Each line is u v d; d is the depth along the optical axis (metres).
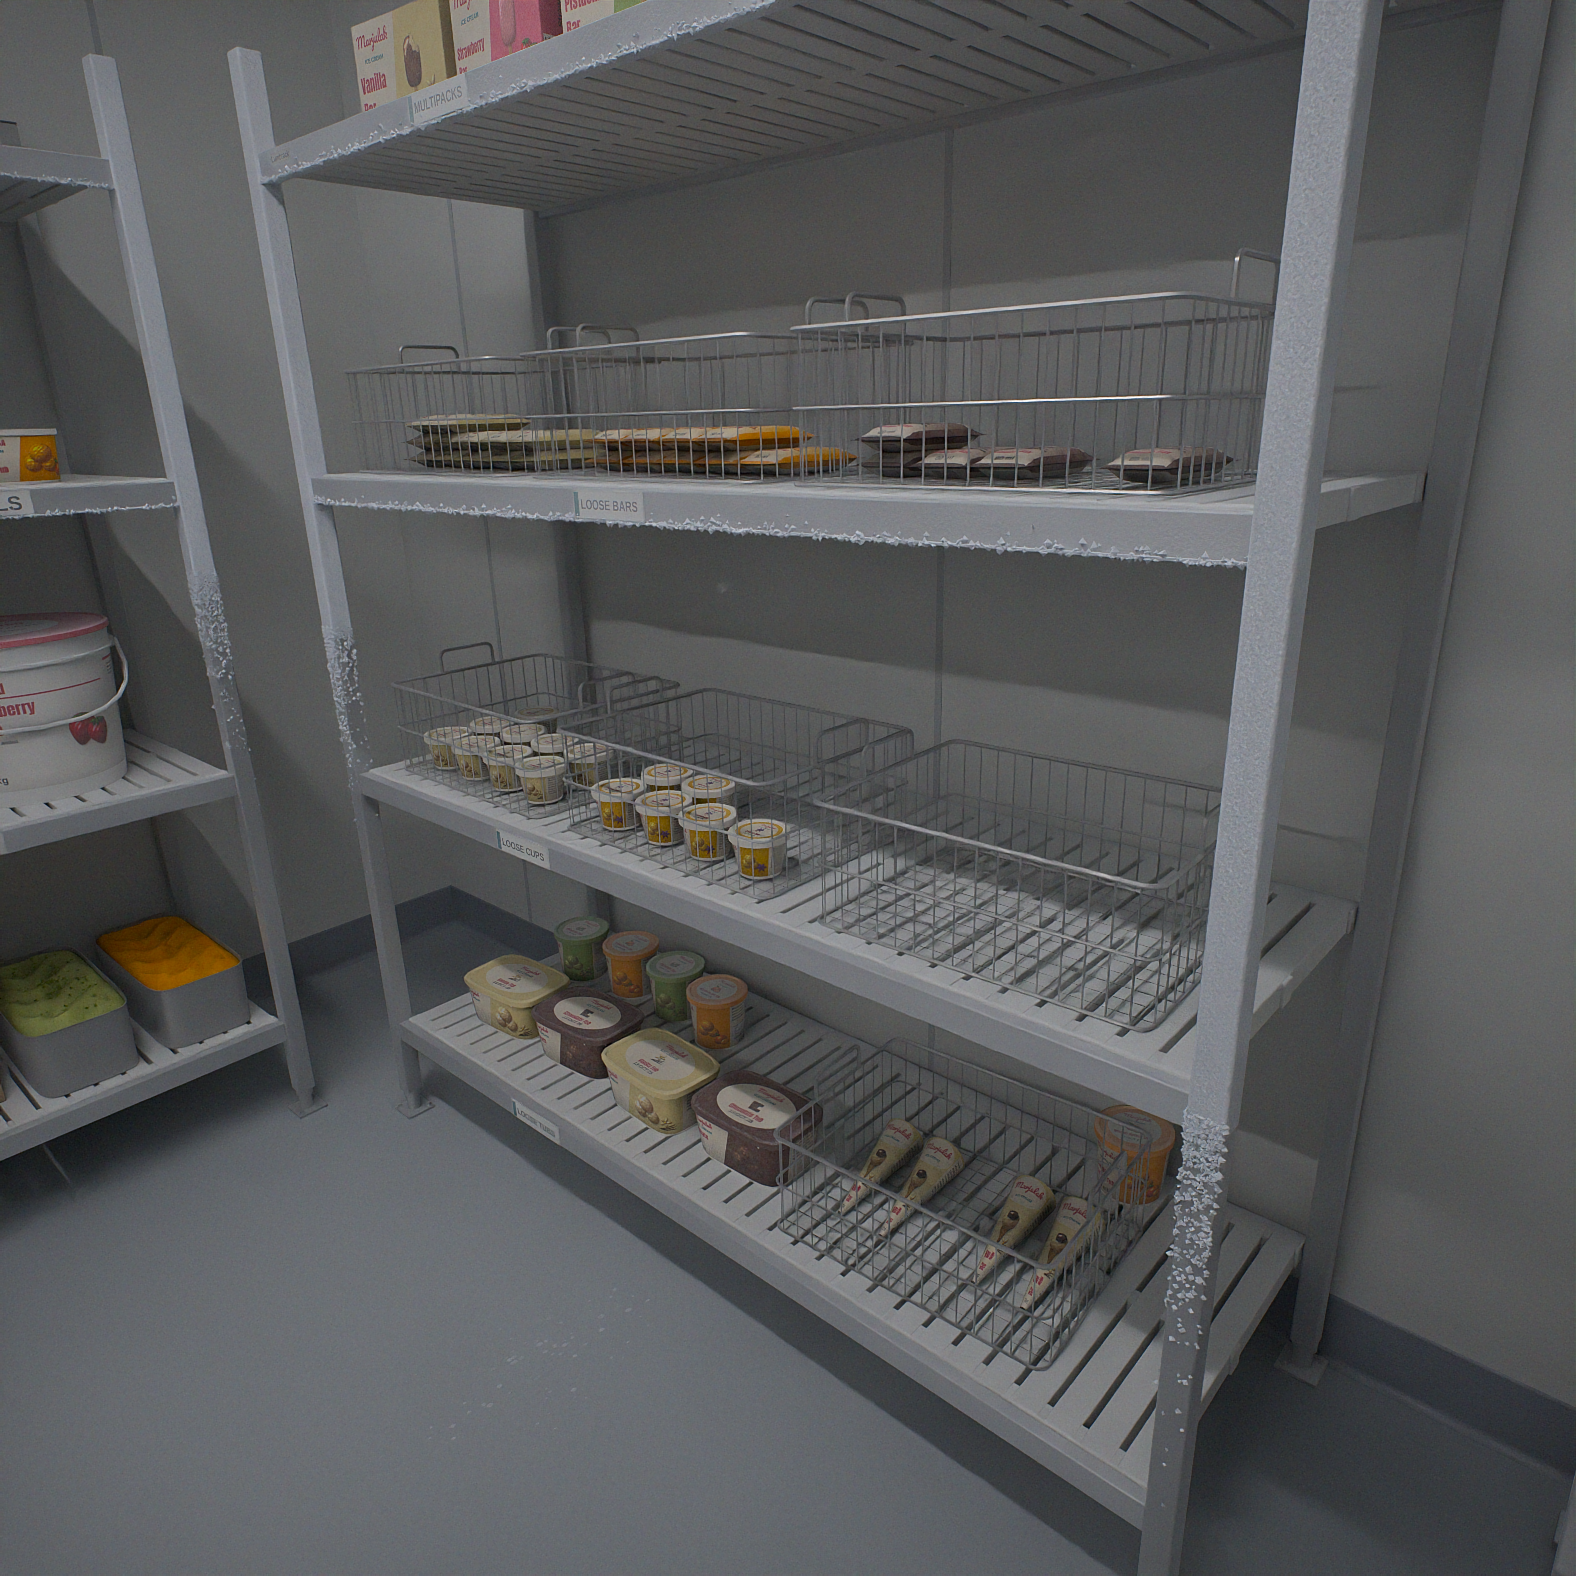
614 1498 1.318
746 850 1.339
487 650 2.420
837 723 1.782
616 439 1.379
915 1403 1.434
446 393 2.270
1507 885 1.190
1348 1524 1.265
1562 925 1.165
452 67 1.401
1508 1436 1.344
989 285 1.409
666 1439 1.392
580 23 1.206
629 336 1.869
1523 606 1.114
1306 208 0.697
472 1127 2.019
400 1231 1.763
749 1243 1.444
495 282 2.070
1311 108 0.682
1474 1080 1.266
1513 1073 1.236
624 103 1.248
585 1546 1.263
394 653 2.577
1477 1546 1.237
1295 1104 1.421
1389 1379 1.430
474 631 2.435
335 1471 1.361
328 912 2.585
